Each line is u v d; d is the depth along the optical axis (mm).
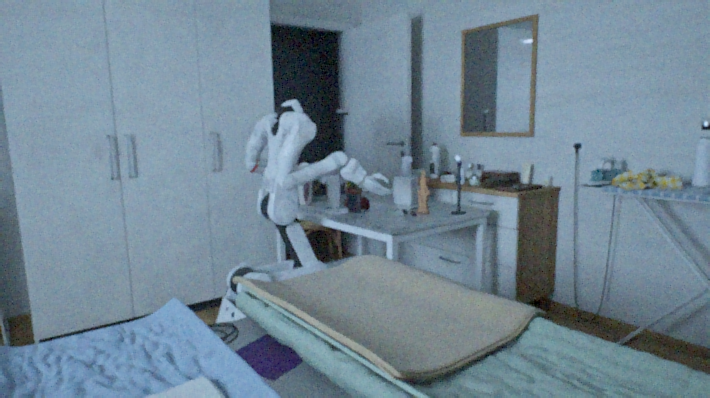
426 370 1117
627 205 2639
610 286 2764
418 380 1149
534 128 3044
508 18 3107
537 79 2990
